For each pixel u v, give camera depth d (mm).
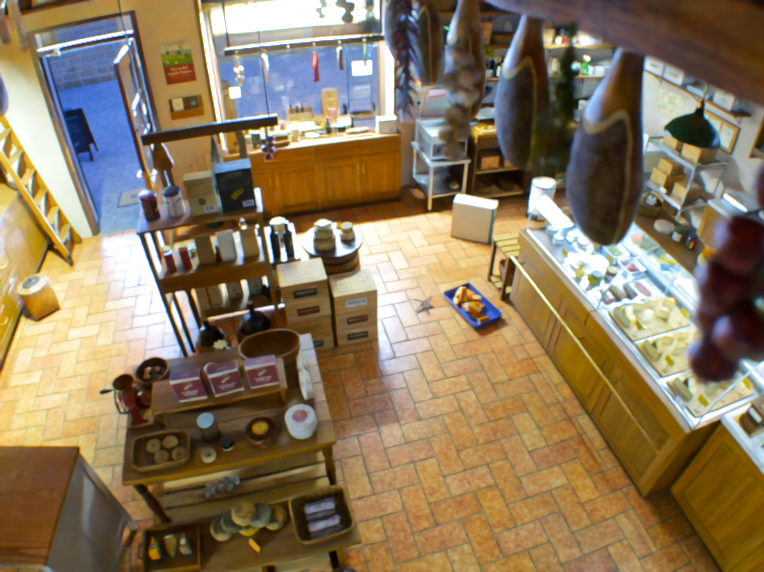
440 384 3728
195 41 4404
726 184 4571
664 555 2647
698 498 2623
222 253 3246
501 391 3672
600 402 3211
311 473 2922
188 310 4351
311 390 2619
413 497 3020
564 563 2663
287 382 2748
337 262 3981
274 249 3756
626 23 660
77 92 9883
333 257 3886
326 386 3710
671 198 4812
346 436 3371
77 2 3643
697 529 2647
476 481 3102
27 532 1861
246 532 2362
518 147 1602
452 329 4183
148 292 4542
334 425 3440
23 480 2058
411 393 3663
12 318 4015
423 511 2946
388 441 3342
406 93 1437
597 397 3238
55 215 4695
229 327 4189
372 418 3489
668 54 633
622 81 1090
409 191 6011
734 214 419
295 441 2452
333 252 3922
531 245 3722
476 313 4216
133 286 4614
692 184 4777
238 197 3014
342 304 3746
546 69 1482
